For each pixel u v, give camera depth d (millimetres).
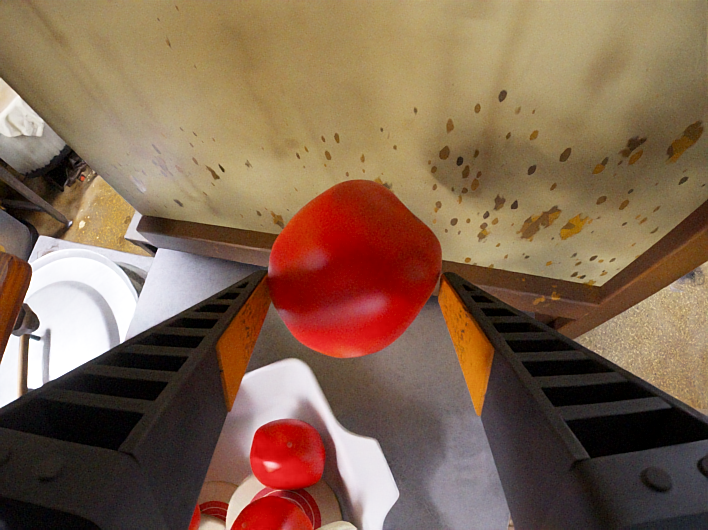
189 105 213
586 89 145
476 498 312
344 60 164
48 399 61
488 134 187
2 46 180
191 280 423
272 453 281
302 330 124
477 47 142
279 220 334
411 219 129
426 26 139
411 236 121
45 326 621
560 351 82
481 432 333
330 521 297
